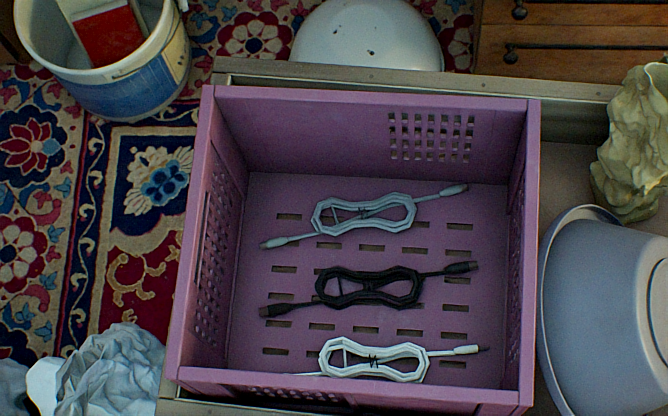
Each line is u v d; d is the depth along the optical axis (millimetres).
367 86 1096
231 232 1128
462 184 1163
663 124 919
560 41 1747
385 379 1111
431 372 1109
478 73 1896
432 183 1174
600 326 923
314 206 1177
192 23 2031
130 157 1955
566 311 937
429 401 923
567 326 935
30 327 1870
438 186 1172
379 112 990
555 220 989
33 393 1094
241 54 2001
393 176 1172
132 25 1880
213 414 999
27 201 1946
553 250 974
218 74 1111
